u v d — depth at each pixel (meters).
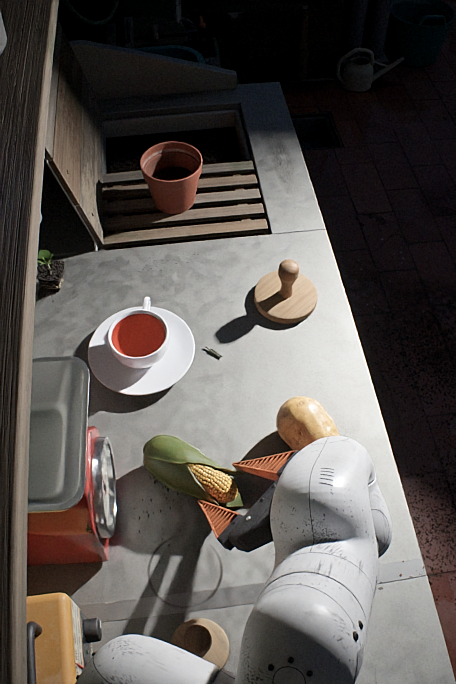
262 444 0.931
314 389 0.984
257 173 1.262
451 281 2.265
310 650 0.373
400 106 2.852
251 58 2.811
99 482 0.747
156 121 1.390
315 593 0.405
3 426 0.364
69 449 0.706
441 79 2.990
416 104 2.865
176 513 0.869
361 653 0.392
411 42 2.913
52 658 0.628
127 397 0.971
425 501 1.799
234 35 2.704
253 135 1.329
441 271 2.290
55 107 1.038
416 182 2.558
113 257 1.130
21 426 0.367
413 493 1.812
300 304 1.056
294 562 0.455
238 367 1.005
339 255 2.324
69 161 1.048
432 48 2.943
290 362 1.011
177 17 2.257
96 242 1.127
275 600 0.402
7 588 0.312
